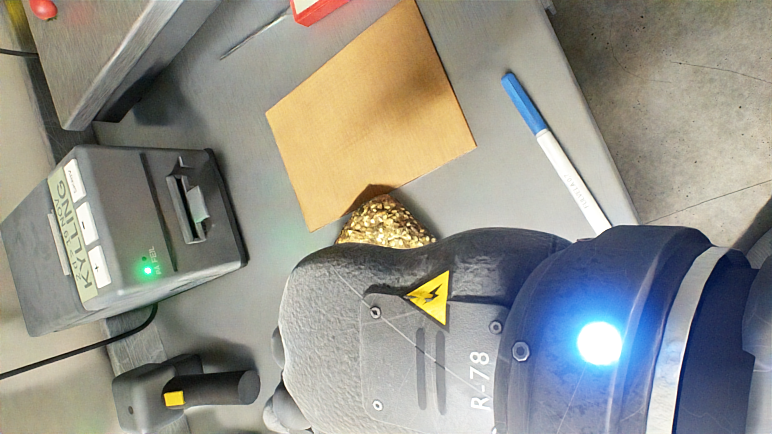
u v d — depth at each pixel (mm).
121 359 515
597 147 252
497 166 286
